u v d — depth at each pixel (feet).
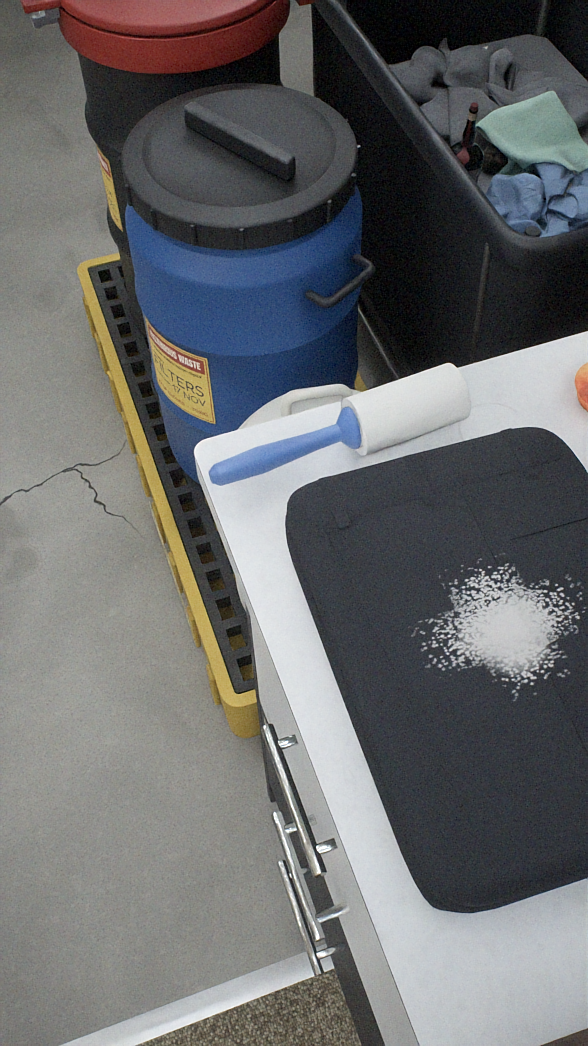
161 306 4.729
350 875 2.234
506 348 4.795
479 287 4.674
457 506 2.581
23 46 9.642
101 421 6.843
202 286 4.452
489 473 2.631
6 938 4.910
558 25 6.463
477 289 4.758
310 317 4.698
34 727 5.551
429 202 4.995
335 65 5.732
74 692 5.669
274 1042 4.617
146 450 6.050
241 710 5.111
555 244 4.263
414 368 6.074
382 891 2.150
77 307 7.506
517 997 2.023
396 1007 2.868
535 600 2.404
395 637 2.364
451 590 2.433
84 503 6.441
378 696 2.277
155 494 5.855
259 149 4.340
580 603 2.404
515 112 5.573
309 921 3.258
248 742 5.470
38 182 8.401
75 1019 4.693
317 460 2.840
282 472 2.818
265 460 2.702
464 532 2.534
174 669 5.738
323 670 2.458
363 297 6.675
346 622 2.390
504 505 2.577
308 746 2.344
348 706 2.372
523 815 2.110
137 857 5.123
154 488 5.881
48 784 5.359
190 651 5.803
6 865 5.116
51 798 5.314
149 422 6.188
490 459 2.659
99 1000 4.738
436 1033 1.989
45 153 8.635
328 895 3.795
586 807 2.118
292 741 2.809
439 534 2.532
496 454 2.668
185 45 4.726
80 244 7.925
